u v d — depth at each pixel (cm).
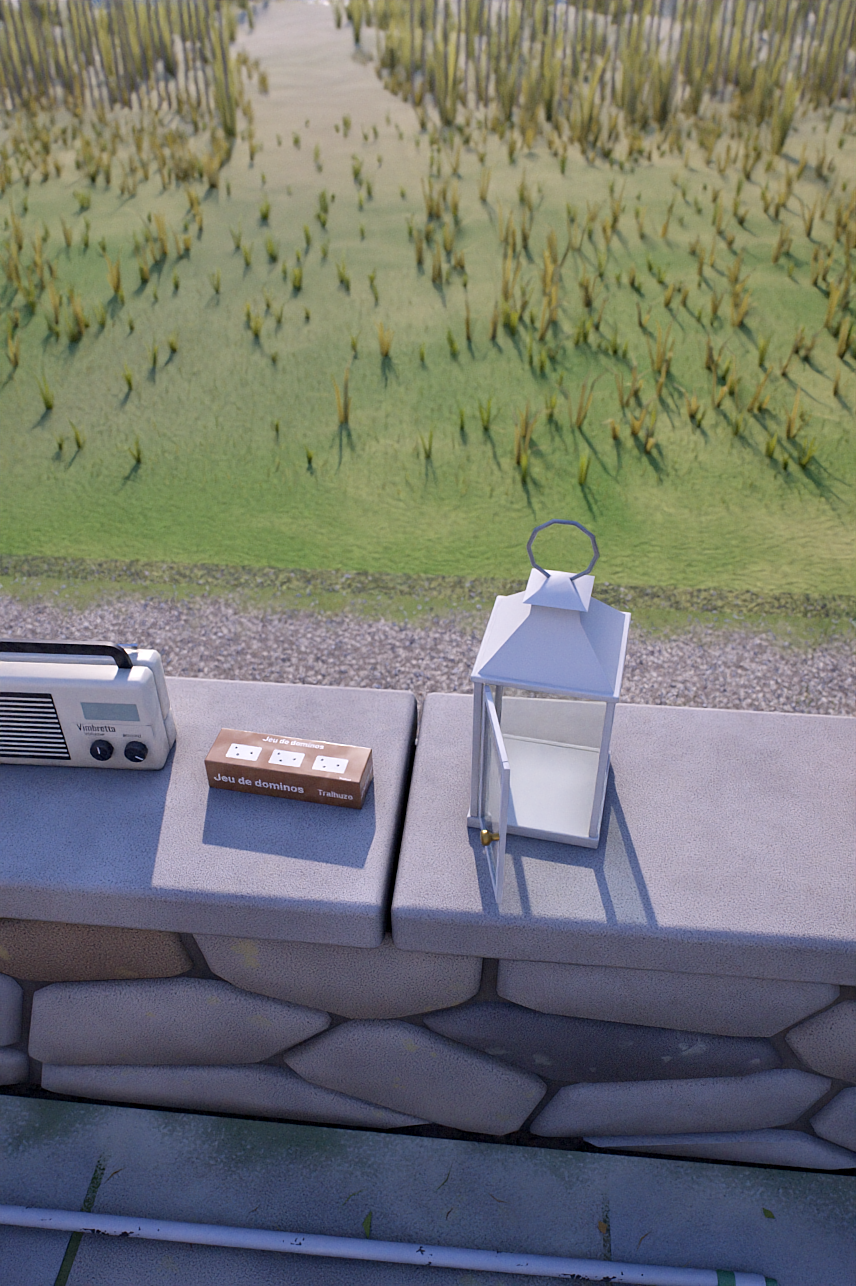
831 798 118.4
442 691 212.7
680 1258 124.6
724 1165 133.6
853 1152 132.7
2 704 117.2
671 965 106.6
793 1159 132.2
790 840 113.3
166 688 122.5
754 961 104.8
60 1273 124.1
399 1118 136.1
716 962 105.5
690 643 225.3
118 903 109.7
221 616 235.0
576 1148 136.9
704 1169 133.2
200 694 134.5
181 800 119.0
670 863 110.8
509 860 111.4
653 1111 129.1
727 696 210.6
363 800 117.9
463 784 120.8
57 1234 127.3
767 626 230.2
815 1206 129.2
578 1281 122.6
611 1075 124.0
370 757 118.9
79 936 118.0
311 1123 139.9
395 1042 124.1
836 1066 118.9
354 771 116.3
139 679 114.9
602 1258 124.8
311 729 128.8
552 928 105.1
